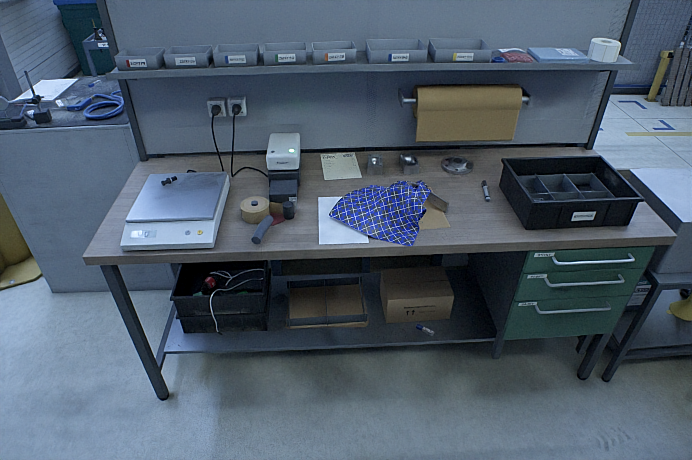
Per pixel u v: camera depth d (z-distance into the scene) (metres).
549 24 1.728
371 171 1.865
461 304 2.244
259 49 1.664
